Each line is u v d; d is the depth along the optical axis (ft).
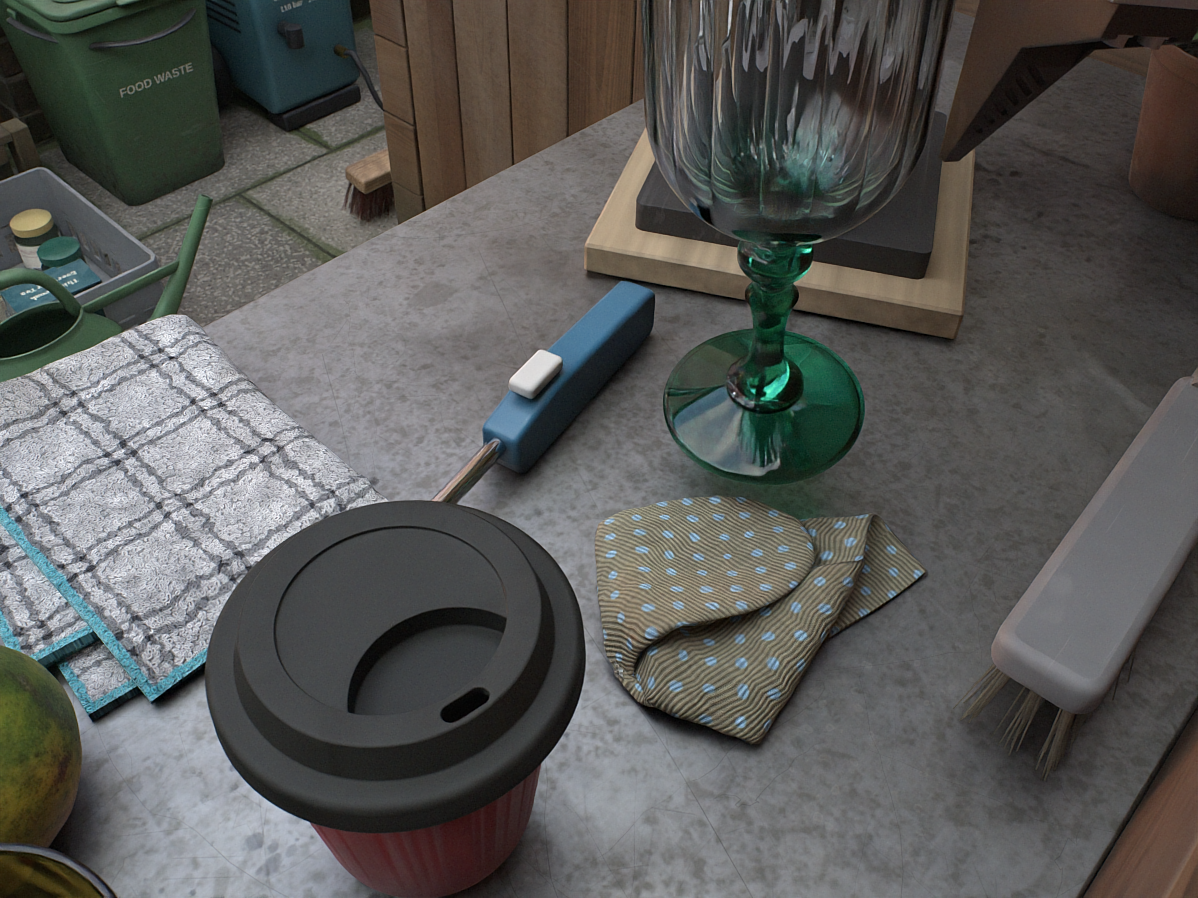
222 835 1.077
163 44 6.217
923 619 1.281
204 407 1.441
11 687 0.989
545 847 1.075
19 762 0.956
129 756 1.136
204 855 1.062
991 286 1.753
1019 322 1.687
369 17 8.736
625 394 1.552
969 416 1.532
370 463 1.447
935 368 1.605
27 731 0.976
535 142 4.551
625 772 1.135
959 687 1.214
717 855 1.072
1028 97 0.922
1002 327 1.678
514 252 1.796
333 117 7.551
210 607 1.226
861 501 1.413
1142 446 1.213
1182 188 1.861
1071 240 1.852
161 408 1.439
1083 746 1.163
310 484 1.341
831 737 1.168
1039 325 1.683
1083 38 0.788
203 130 6.753
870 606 1.280
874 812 1.107
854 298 1.641
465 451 1.466
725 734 1.141
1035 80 0.904
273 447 1.384
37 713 0.996
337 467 1.365
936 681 1.220
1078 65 2.336
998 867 1.067
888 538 1.347
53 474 1.350
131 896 1.031
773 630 1.199
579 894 1.042
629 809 1.105
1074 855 1.076
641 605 1.193
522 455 1.399
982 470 1.457
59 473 1.352
